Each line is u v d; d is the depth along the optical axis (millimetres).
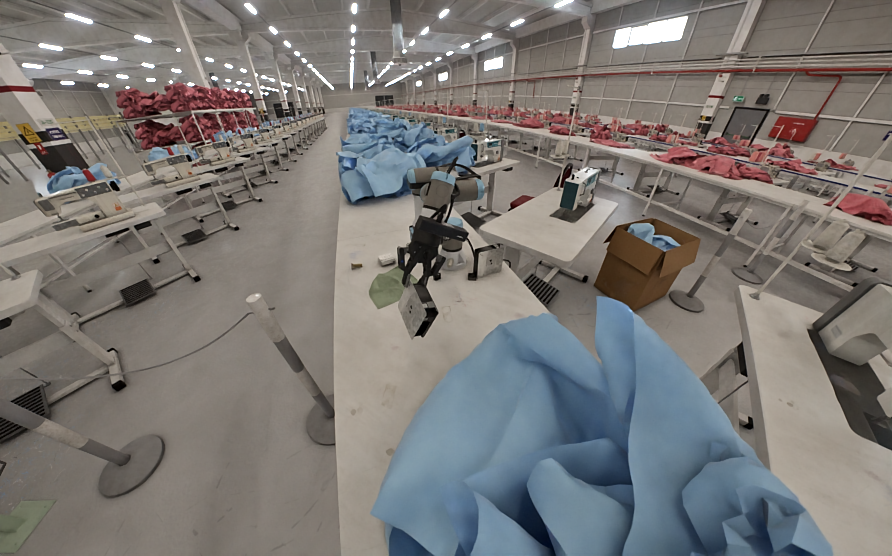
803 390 610
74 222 1563
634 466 292
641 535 222
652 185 4856
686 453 292
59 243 1455
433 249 676
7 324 913
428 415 474
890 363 581
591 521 249
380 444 559
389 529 343
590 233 1432
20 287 1024
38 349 1170
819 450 482
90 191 1584
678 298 2049
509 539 234
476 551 223
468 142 2280
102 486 931
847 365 664
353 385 682
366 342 805
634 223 1971
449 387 540
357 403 640
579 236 1397
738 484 199
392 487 340
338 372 714
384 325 866
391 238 1365
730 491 202
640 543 218
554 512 269
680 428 313
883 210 1808
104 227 1666
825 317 769
